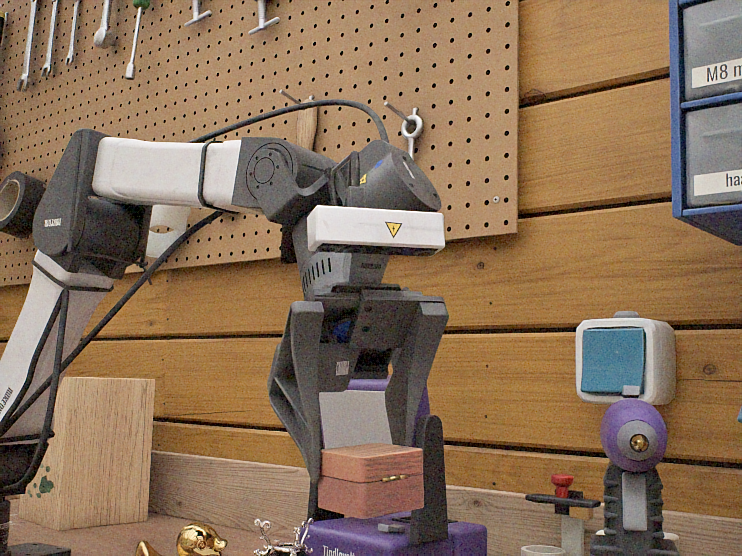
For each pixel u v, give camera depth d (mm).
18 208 1522
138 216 863
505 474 938
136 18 1462
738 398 791
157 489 1287
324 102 855
